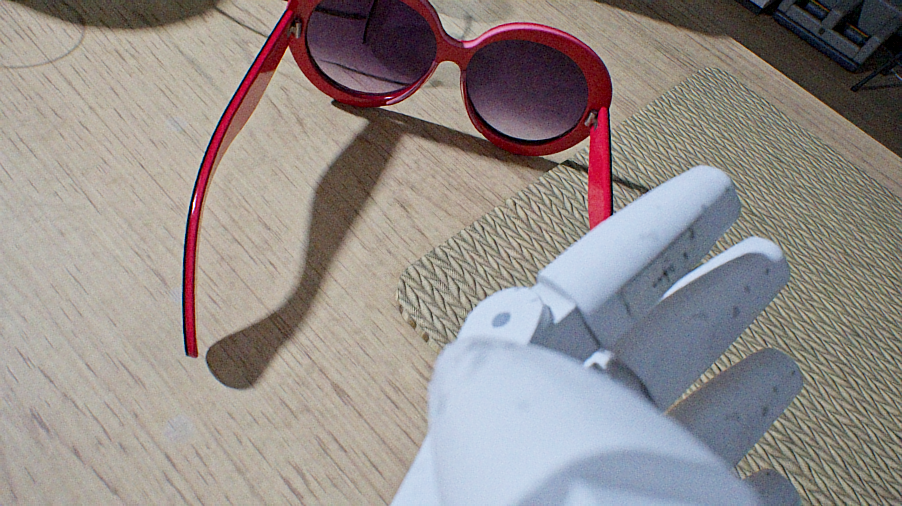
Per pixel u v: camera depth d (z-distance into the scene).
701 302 0.096
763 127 0.382
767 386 0.104
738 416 0.102
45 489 0.184
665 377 0.094
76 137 0.259
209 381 0.214
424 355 0.240
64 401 0.199
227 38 0.316
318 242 0.258
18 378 0.200
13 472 0.185
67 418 0.197
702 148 0.354
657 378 0.093
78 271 0.226
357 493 0.205
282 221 0.260
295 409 0.216
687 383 0.096
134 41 0.299
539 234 0.285
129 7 0.311
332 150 0.290
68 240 0.231
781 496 0.109
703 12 2.500
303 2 0.265
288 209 0.264
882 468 0.257
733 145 0.363
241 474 0.200
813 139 0.388
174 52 0.301
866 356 0.292
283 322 0.234
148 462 0.195
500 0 0.400
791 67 2.418
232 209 0.257
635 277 0.082
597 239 0.085
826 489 0.245
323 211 0.268
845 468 0.253
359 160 0.290
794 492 0.110
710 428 0.102
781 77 0.432
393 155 0.298
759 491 0.111
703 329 0.095
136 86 0.283
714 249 0.308
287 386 0.220
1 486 0.182
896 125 2.359
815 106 0.421
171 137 0.271
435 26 0.269
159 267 0.234
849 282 0.319
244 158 0.274
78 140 0.258
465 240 0.272
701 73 0.400
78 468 0.189
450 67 0.347
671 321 0.095
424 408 0.228
